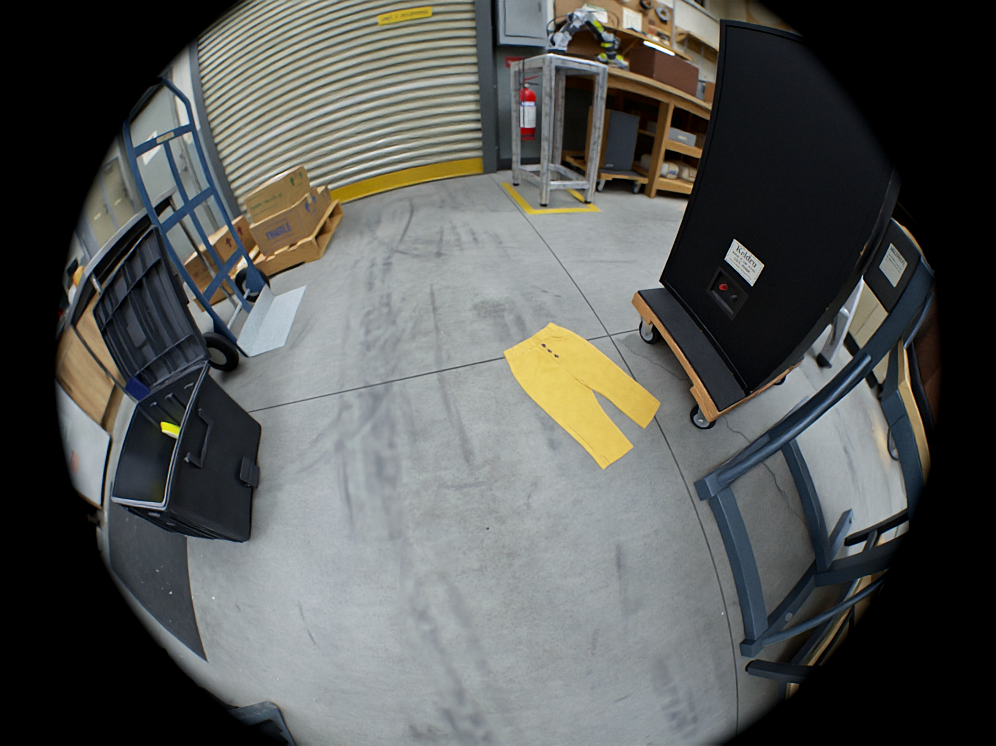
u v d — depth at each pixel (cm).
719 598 30.6
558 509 49.0
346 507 48.7
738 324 44.0
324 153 128.1
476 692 24.7
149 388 34.0
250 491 44.8
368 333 79.1
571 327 77.8
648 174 144.3
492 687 25.6
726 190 35.6
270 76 61.4
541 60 69.9
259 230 89.6
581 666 27.6
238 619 23.7
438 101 124.1
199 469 30.4
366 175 153.2
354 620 33.1
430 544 45.1
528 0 62.2
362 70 89.4
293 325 84.0
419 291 89.9
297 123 101.1
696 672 19.4
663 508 46.6
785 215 24.7
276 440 57.2
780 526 36.0
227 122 69.0
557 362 70.0
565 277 92.2
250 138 90.3
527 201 136.8
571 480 52.5
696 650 23.7
